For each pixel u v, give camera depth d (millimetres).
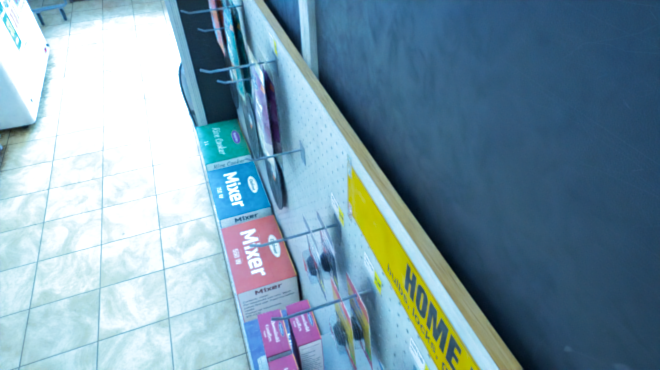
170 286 2357
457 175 465
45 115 3613
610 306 320
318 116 777
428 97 482
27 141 3361
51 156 3219
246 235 1652
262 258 1570
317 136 820
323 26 761
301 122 917
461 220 480
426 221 562
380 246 628
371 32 581
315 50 827
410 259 533
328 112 737
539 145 343
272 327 918
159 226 2677
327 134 750
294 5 902
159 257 2503
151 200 2846
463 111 426
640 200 277
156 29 4776
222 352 2077
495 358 422
